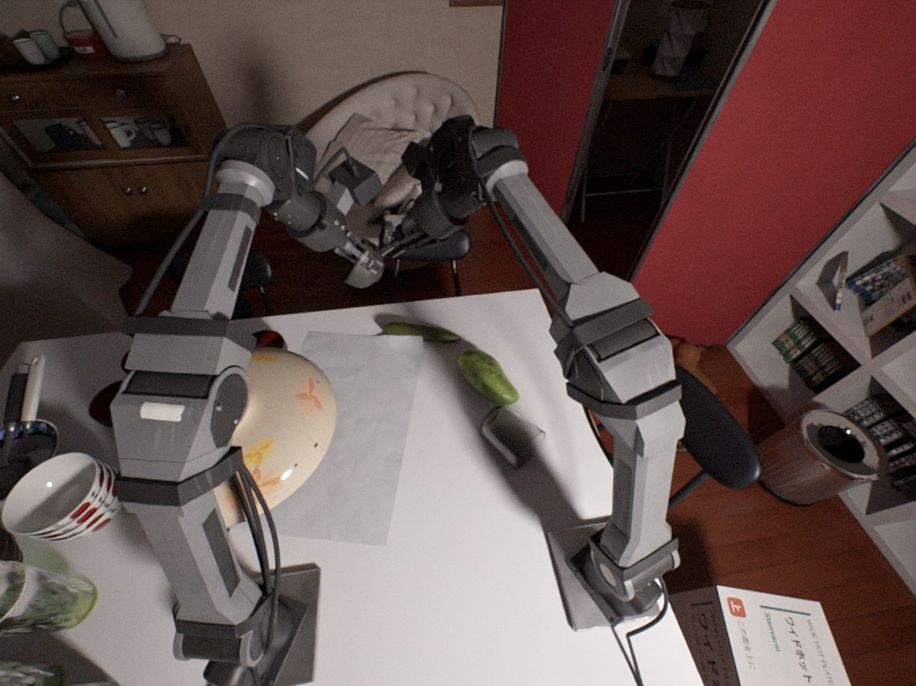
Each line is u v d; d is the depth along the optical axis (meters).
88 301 1.639
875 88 0.906
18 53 1.544
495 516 0.625
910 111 0.944
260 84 1.925
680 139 2.278
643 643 0.524
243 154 0.398
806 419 1.212
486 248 2.174
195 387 0.317
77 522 0.535
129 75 1.511
